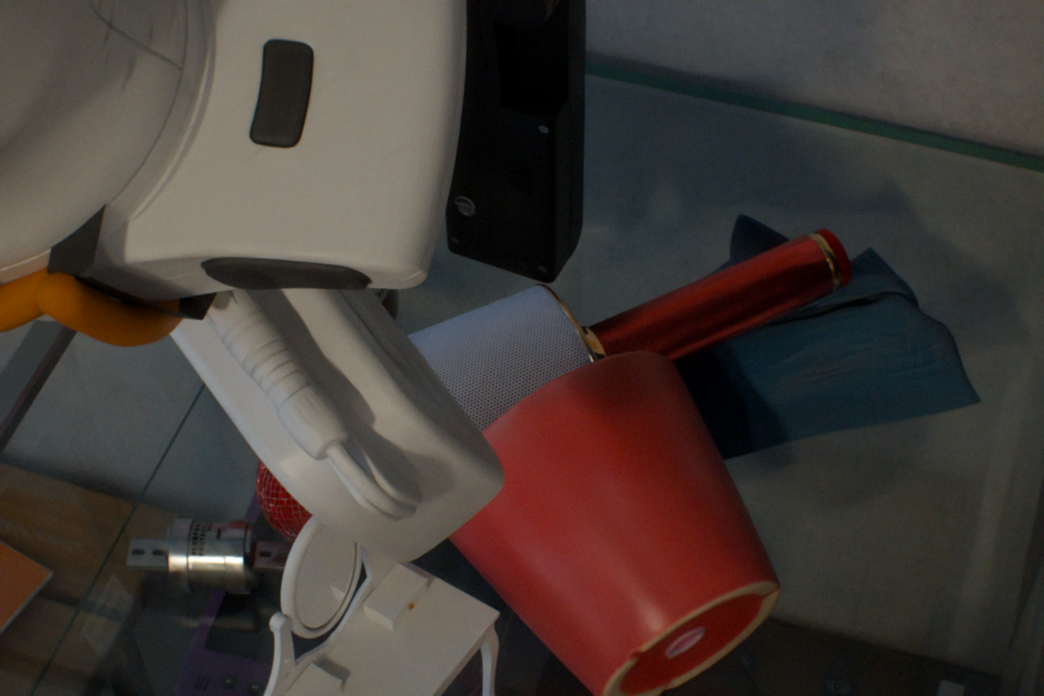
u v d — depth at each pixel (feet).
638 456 2.176
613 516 2.150
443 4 1.224
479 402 2.325
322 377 1.359
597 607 2.148
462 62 1.244
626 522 2.147
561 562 2.167
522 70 2.561
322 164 1.195
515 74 2.565
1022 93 2.931
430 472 1.411
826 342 2.586
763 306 2.493
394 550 1.483
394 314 2.728
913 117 3.041
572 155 2.657
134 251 1.183
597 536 2.149
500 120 2.571
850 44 2.974
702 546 2.150
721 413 2.601
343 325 1.366
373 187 1.196
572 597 2.165
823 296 2.540
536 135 2.561
